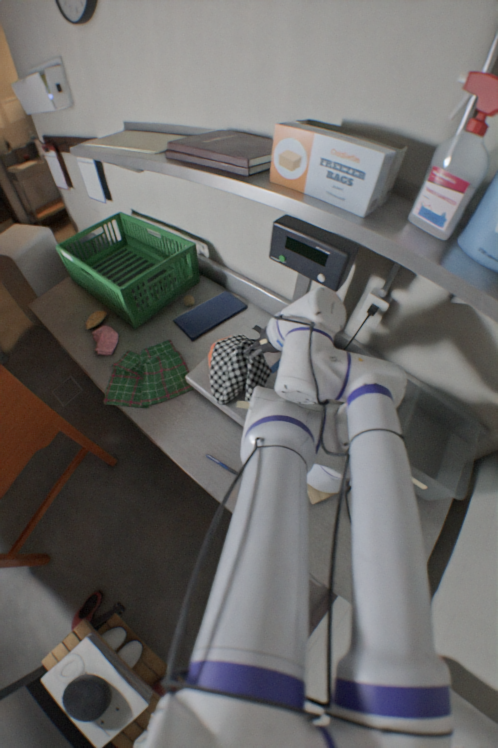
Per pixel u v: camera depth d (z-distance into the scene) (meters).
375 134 0.489
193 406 0.933
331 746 0.124
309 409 0.608
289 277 0.997
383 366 0.480
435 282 0.413
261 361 0.838
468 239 0.410
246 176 0.554
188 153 0.599
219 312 1.153
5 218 2.935
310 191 0.493
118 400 0.934
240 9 0.408
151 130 0.860
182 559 1.394
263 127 0.637
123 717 0.635
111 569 1.340
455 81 0.315
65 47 0.726
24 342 2.205
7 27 0.747
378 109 0.444
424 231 0.454
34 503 1.503
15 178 2.399
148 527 1.480
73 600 1.227
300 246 0.628
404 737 0.113
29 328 2.296
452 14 0.231
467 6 0.207
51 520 1.458
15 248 1.533
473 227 0.392
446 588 0.612
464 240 0.420
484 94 0.244
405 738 0.113
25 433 0.914
